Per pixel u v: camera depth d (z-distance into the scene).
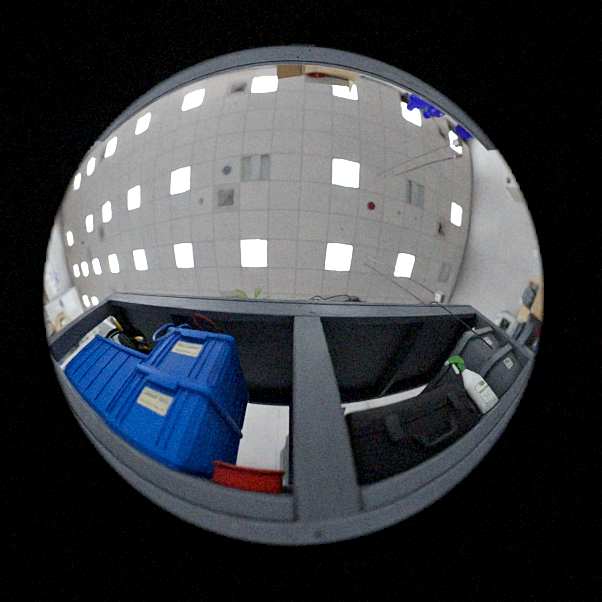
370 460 0.159
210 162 2.233
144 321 0.655
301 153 2.255
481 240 2.215
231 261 3.209
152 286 3.419
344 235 2.987
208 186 2.471
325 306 0.585
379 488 0.088
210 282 3.411
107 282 3.287
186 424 0.193
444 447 0.125
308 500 0.088
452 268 3.205
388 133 1.862
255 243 3.059
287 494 0.125
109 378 0.244
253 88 1.397
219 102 1.495
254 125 1.917
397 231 2.892
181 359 0.346
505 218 1.218
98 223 2.306
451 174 2.017
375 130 1.876
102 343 0.353
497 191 1.174
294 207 2.754
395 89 1.086
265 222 2.876
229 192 2.572
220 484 0.129
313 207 2.753
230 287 3.474
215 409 0.302
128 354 0.370
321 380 0.293
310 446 0.169
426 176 2.212
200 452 0.187
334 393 0.263
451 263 3.140
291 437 0.573
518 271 1.112
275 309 0.549
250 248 3.103
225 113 1.685
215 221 2.818
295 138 2.099
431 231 2.812
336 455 0.152
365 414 0.254
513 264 1.249
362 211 2.753
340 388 0.877
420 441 0.159
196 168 2.253
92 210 2.021
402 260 3.196
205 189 2.495
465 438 0.096
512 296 1.328
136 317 0.645
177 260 3.163
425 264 3.200
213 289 3.490
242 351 0.717
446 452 0.095
